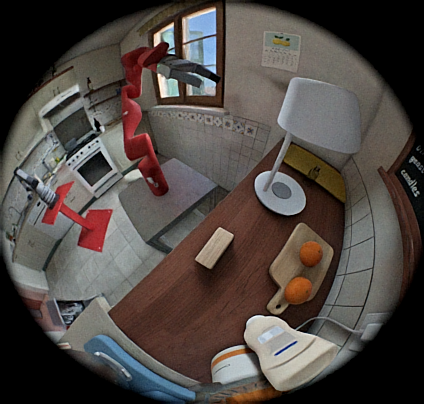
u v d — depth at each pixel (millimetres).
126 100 311
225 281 230
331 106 75
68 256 855
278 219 315
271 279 225
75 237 1053
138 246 1101
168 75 152
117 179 1591
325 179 417
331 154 473
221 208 337
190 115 965
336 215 312
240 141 889
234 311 187
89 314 115
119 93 960
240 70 415
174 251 269
